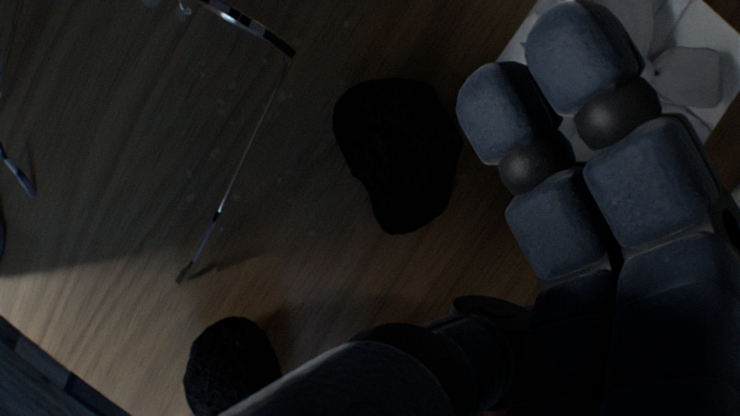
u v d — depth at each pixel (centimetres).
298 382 5.6
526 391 7.7
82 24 24.3
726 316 5.7
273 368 25.5
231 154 24.9
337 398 5.3
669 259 6.7
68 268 27.3
